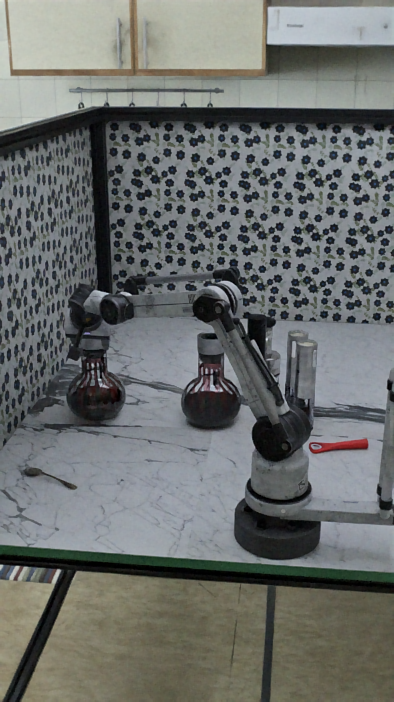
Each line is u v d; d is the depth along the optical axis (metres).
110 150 2.395
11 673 2.118
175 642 2.233
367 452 1.705
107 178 2.424
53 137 1.862
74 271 2.242
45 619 2.020
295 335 1.780
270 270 2.477
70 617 2.332
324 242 2.423
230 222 2.435
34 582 2.486
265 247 2.451
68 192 2.145
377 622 2.309
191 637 2.253
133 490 1.559
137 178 2.418
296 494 1.335
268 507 1.330
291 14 2.473
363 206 2.368
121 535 1.414
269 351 1.981
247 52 2.660
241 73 2.687
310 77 2.968
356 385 2.046
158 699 2.034
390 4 2.839
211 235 2.457
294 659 2.169
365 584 1.347
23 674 1.829
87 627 2.291
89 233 2.390
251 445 1.736
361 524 1.446
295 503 1.330
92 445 1.736
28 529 1.431
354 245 2.416
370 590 1.342
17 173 1.740
